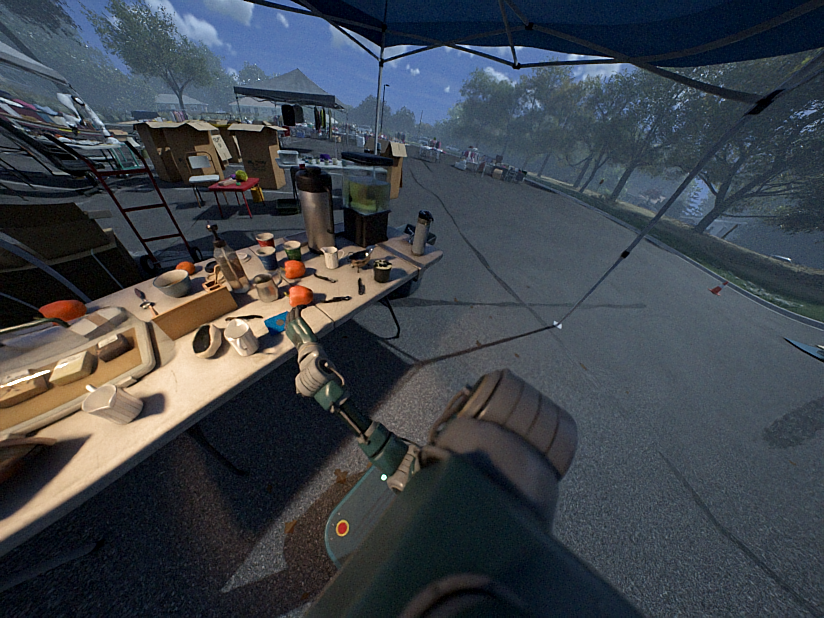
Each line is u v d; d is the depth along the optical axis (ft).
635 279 12.738
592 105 63.462
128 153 19.026
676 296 12.313
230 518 2.414
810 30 2.369
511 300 7.687
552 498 0.416
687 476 3.687
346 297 2.652
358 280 2.970
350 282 2.962
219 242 1.977
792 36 2.410
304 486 2.885
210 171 11.839
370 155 3.063
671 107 42.736
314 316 2.369
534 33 3.763
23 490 0.914
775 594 2.586
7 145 14.424
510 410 0.560
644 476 3.633
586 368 5.716
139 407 1.304
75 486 0.949
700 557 2.704
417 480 0.526
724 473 3.813
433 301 6.798
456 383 4.684
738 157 40.900
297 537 2.443
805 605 2.593
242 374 1.720
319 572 2.229
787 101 27.577
